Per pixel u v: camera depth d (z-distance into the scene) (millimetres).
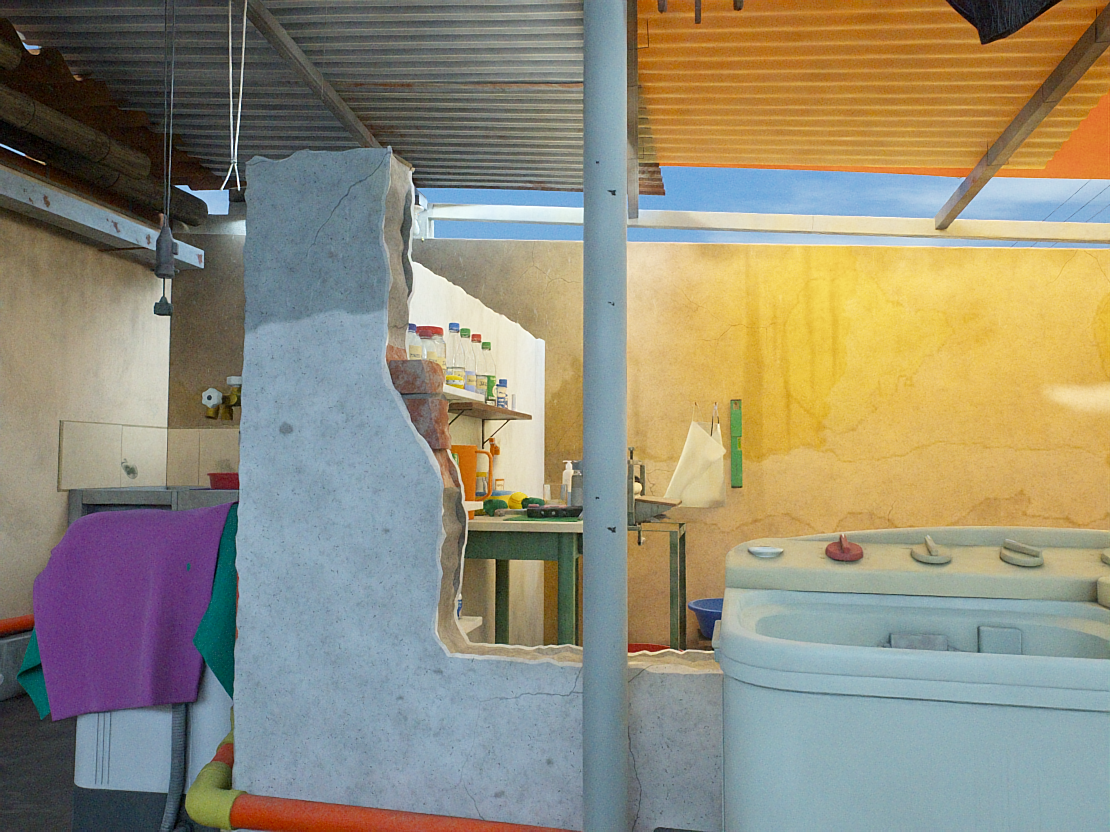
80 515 3699
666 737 1486
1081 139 2874
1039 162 3066
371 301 1653
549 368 3930
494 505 2579
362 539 1632
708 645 3380
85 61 3256
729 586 1224
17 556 3464
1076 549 1198
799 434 3668
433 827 1501
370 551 1627
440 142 3474
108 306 3967
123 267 4066
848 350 3642
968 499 3508
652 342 3830
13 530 3446
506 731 1550
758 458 3701
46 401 3612
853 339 3639
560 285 3939
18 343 3477
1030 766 781
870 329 3626
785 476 3672
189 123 3651
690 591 3736
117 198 4074
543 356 3915
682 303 3809
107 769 1962
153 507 3711
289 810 1564
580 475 2650
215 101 3407
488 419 2967
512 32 2615
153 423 4260
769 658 839
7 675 3314
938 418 3549
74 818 1981
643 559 3789
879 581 1174
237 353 4293
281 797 1641
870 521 3587
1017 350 3496
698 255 3804
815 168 3353
